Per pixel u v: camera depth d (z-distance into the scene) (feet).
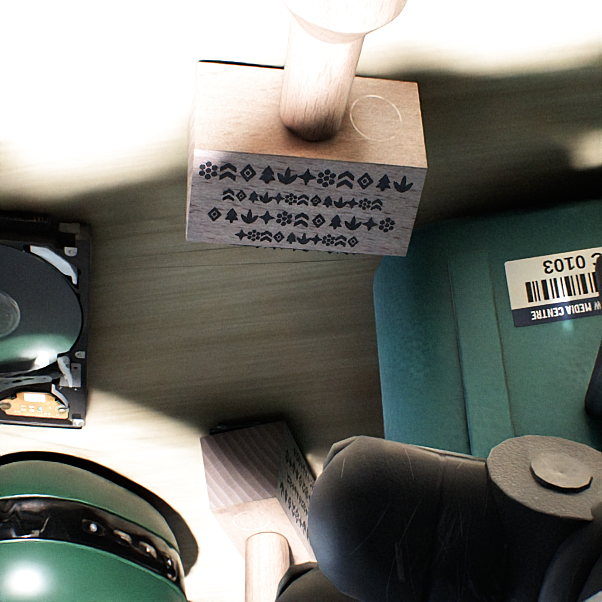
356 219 0.976
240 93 0.953
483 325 1.038
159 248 1.166
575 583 0.445
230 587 1.774
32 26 0.946
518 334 1.037
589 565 0.445
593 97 1.036
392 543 0.473
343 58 0.871
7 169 1.070
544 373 1.012
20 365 1.268
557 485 0.472
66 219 1.127
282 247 0.991
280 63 0.991
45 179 1.083
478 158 1.090
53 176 1.081
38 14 0.937
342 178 0.946
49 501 1.362
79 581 1.346
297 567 0.572
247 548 1.404
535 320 1.039
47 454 1.456
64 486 1.385
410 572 0.473
